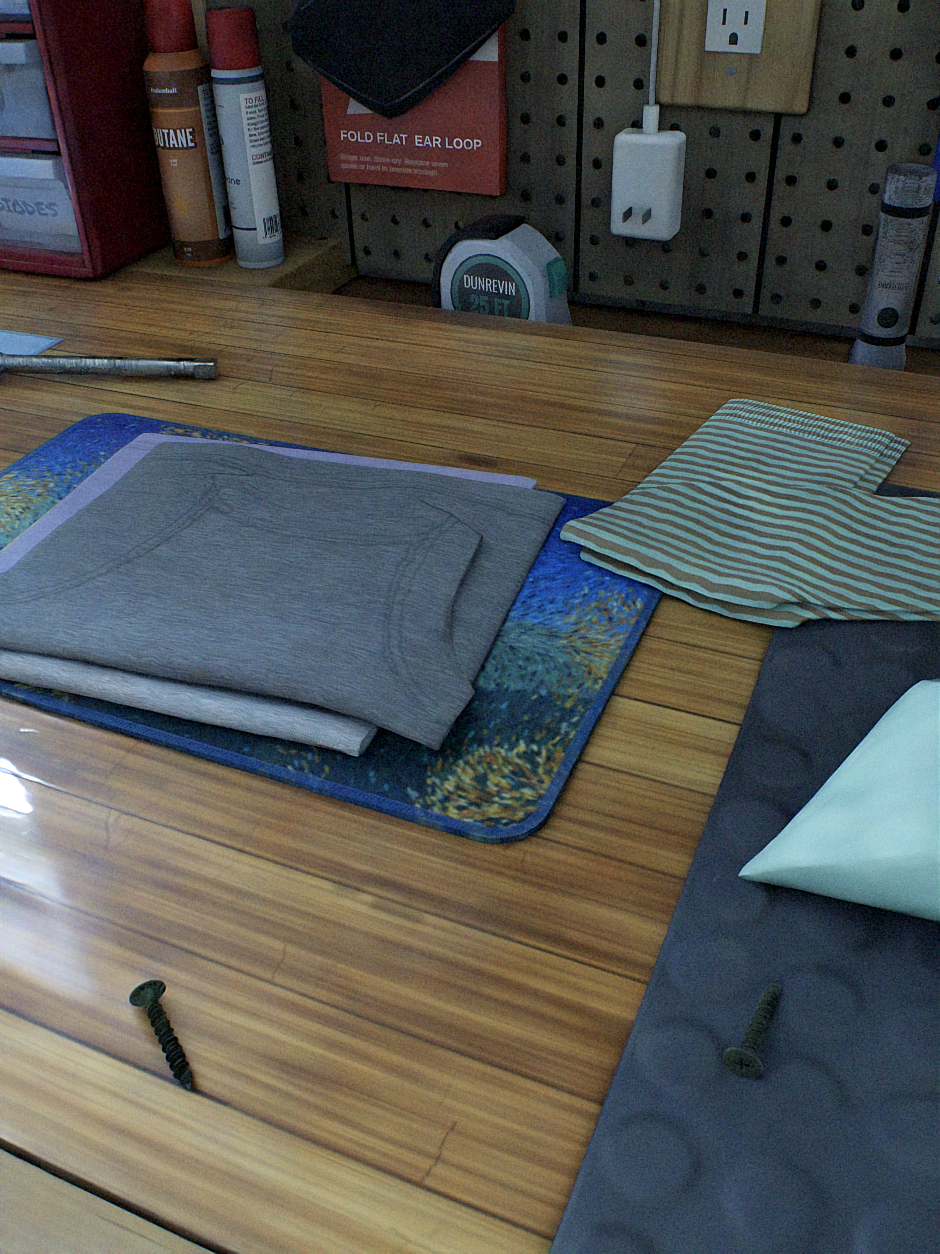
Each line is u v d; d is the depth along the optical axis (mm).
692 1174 257
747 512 484
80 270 776
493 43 697
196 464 520
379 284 859
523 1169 261
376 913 324
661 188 695
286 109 800
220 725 384
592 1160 260
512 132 745
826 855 299
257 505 489
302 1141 268
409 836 348
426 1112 274
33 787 370
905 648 415
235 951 314
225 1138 269
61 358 633
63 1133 271
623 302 809
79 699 402
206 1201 256
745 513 484
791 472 521
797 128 674
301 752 377
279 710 379
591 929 318
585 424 576
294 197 838
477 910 324
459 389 615
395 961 310
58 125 715
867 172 672
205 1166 263
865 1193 251
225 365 651
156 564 450
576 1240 245
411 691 383
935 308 700
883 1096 271
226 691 393
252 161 746
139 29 753
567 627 430
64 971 310
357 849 345
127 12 738
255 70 719
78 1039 292
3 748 386
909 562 454
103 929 321
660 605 445
